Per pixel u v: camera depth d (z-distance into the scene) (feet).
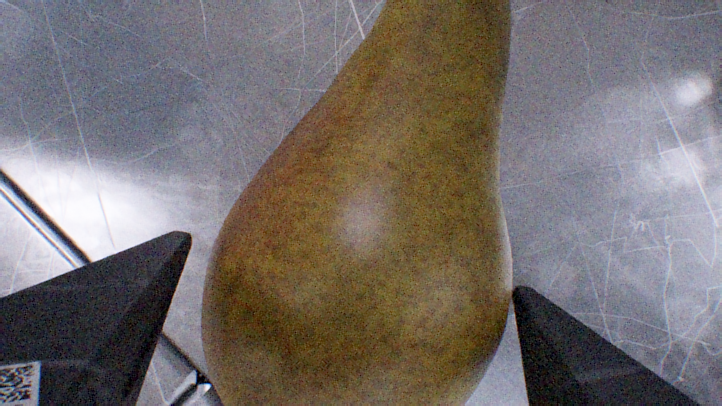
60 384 0.183
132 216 0.523
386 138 0.309
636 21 0.501
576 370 0.264
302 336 0.269
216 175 0.519
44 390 0.179
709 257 0.500
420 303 0.271
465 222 0.295
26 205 0.537
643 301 0.503
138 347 0.262
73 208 0.525
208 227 0.520
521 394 0.508
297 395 0.275
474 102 0.337
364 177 0.295
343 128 0.319
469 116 0.331
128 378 0.253
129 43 0.522
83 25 0.523
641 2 0.500
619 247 0.503
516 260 0.507
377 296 0.268
